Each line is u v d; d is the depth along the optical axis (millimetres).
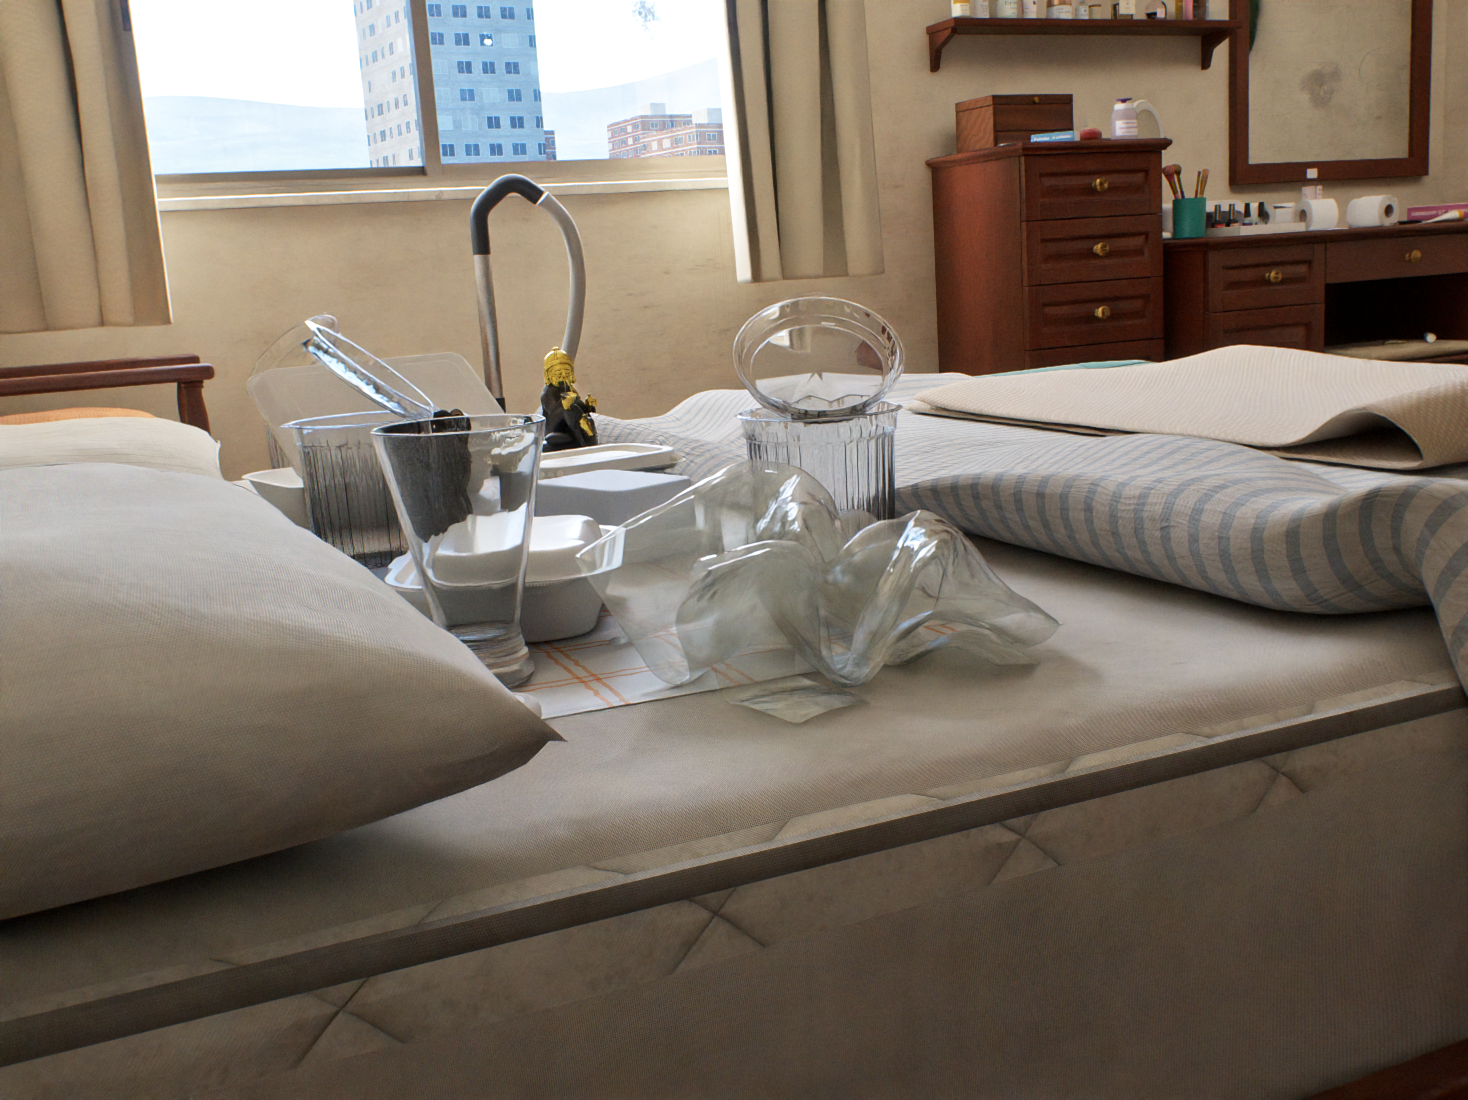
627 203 3409
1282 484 872
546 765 677
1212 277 3507
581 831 583
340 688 509
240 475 3144
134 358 2862
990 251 3529
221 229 3058
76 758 474
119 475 878
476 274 2973
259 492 1433
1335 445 1280
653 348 3487
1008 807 621
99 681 492
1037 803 626
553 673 834
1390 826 705
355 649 530
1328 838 692
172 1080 492
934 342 3800
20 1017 482
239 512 756
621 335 3449
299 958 510
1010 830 624
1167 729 678
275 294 3120
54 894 481
